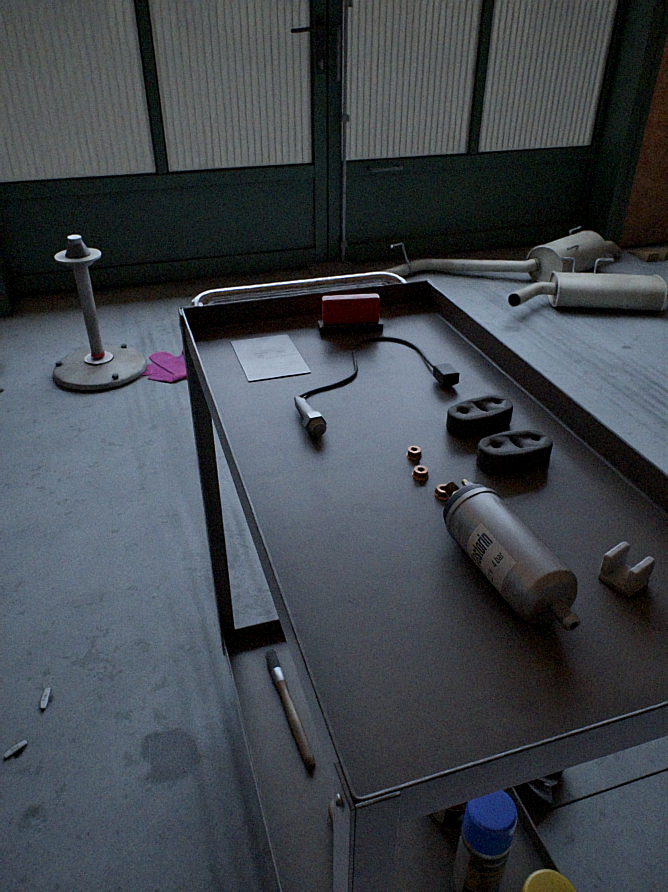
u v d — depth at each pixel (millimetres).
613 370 2594
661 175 3635
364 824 383
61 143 2910
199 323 976
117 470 2045
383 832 395
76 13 2694
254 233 3360
